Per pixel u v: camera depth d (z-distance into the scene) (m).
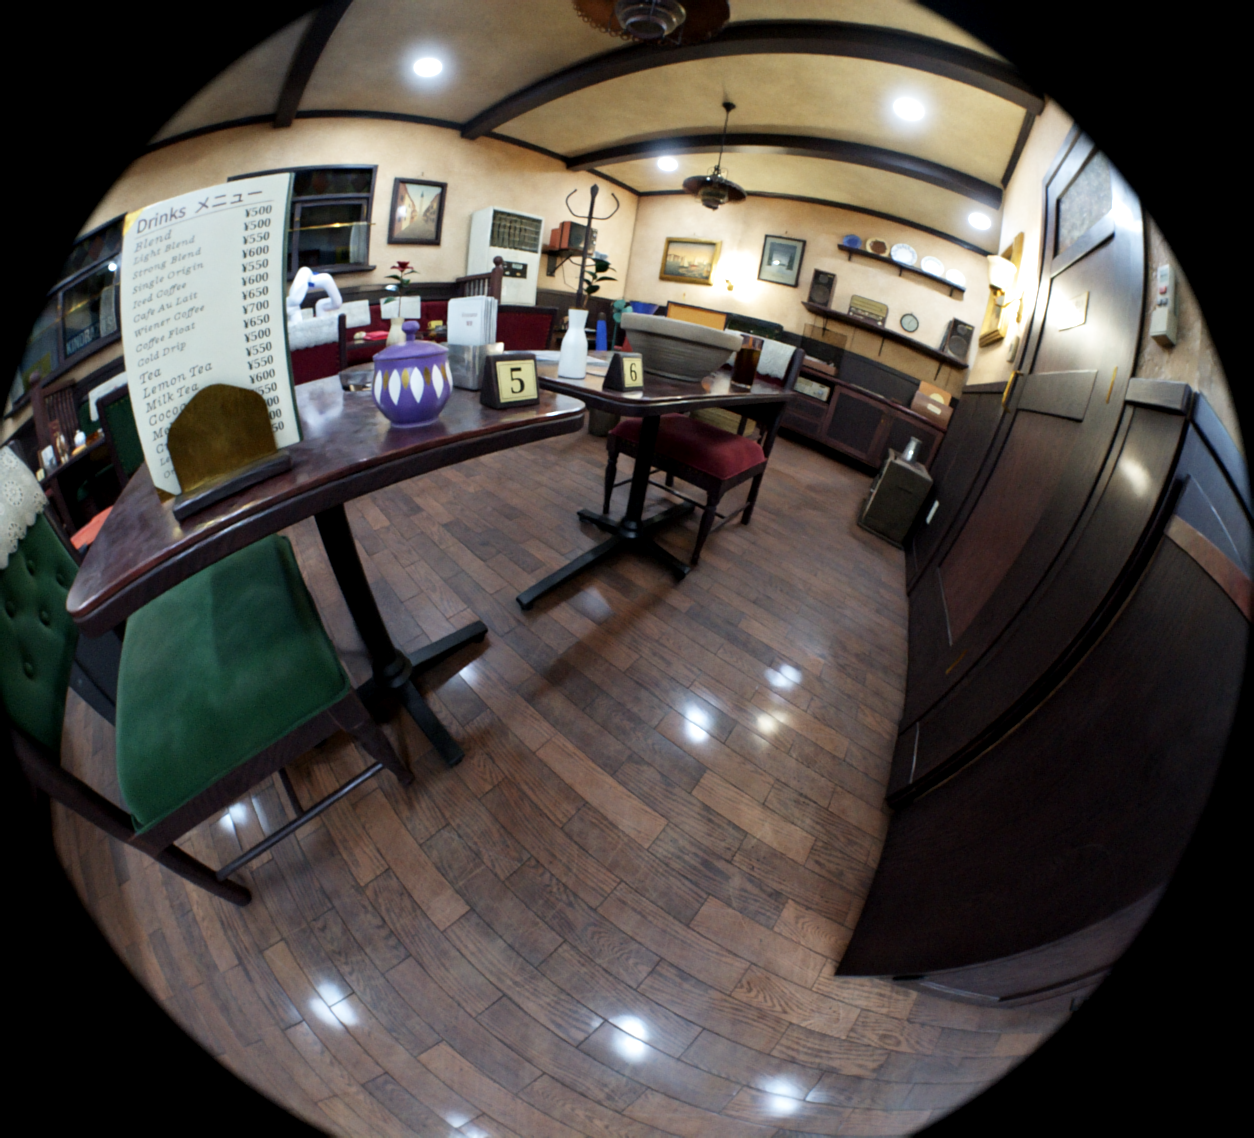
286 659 0.318
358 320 1.881
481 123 1.285
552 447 2.042
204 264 0.075
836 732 0.794
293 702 0.309
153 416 0.096
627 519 1.243
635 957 0.387
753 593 1.214
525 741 0.701
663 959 0.385
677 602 1.123
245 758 0.246
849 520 1.907
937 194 1.051
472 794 0.587
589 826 0.579
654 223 3.188
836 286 2.487
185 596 0.320
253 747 0.260
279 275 0.131
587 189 2.600
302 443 0.248
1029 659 0.385
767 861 0.539
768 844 0.568
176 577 0.125
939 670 0.755
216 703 0.236
